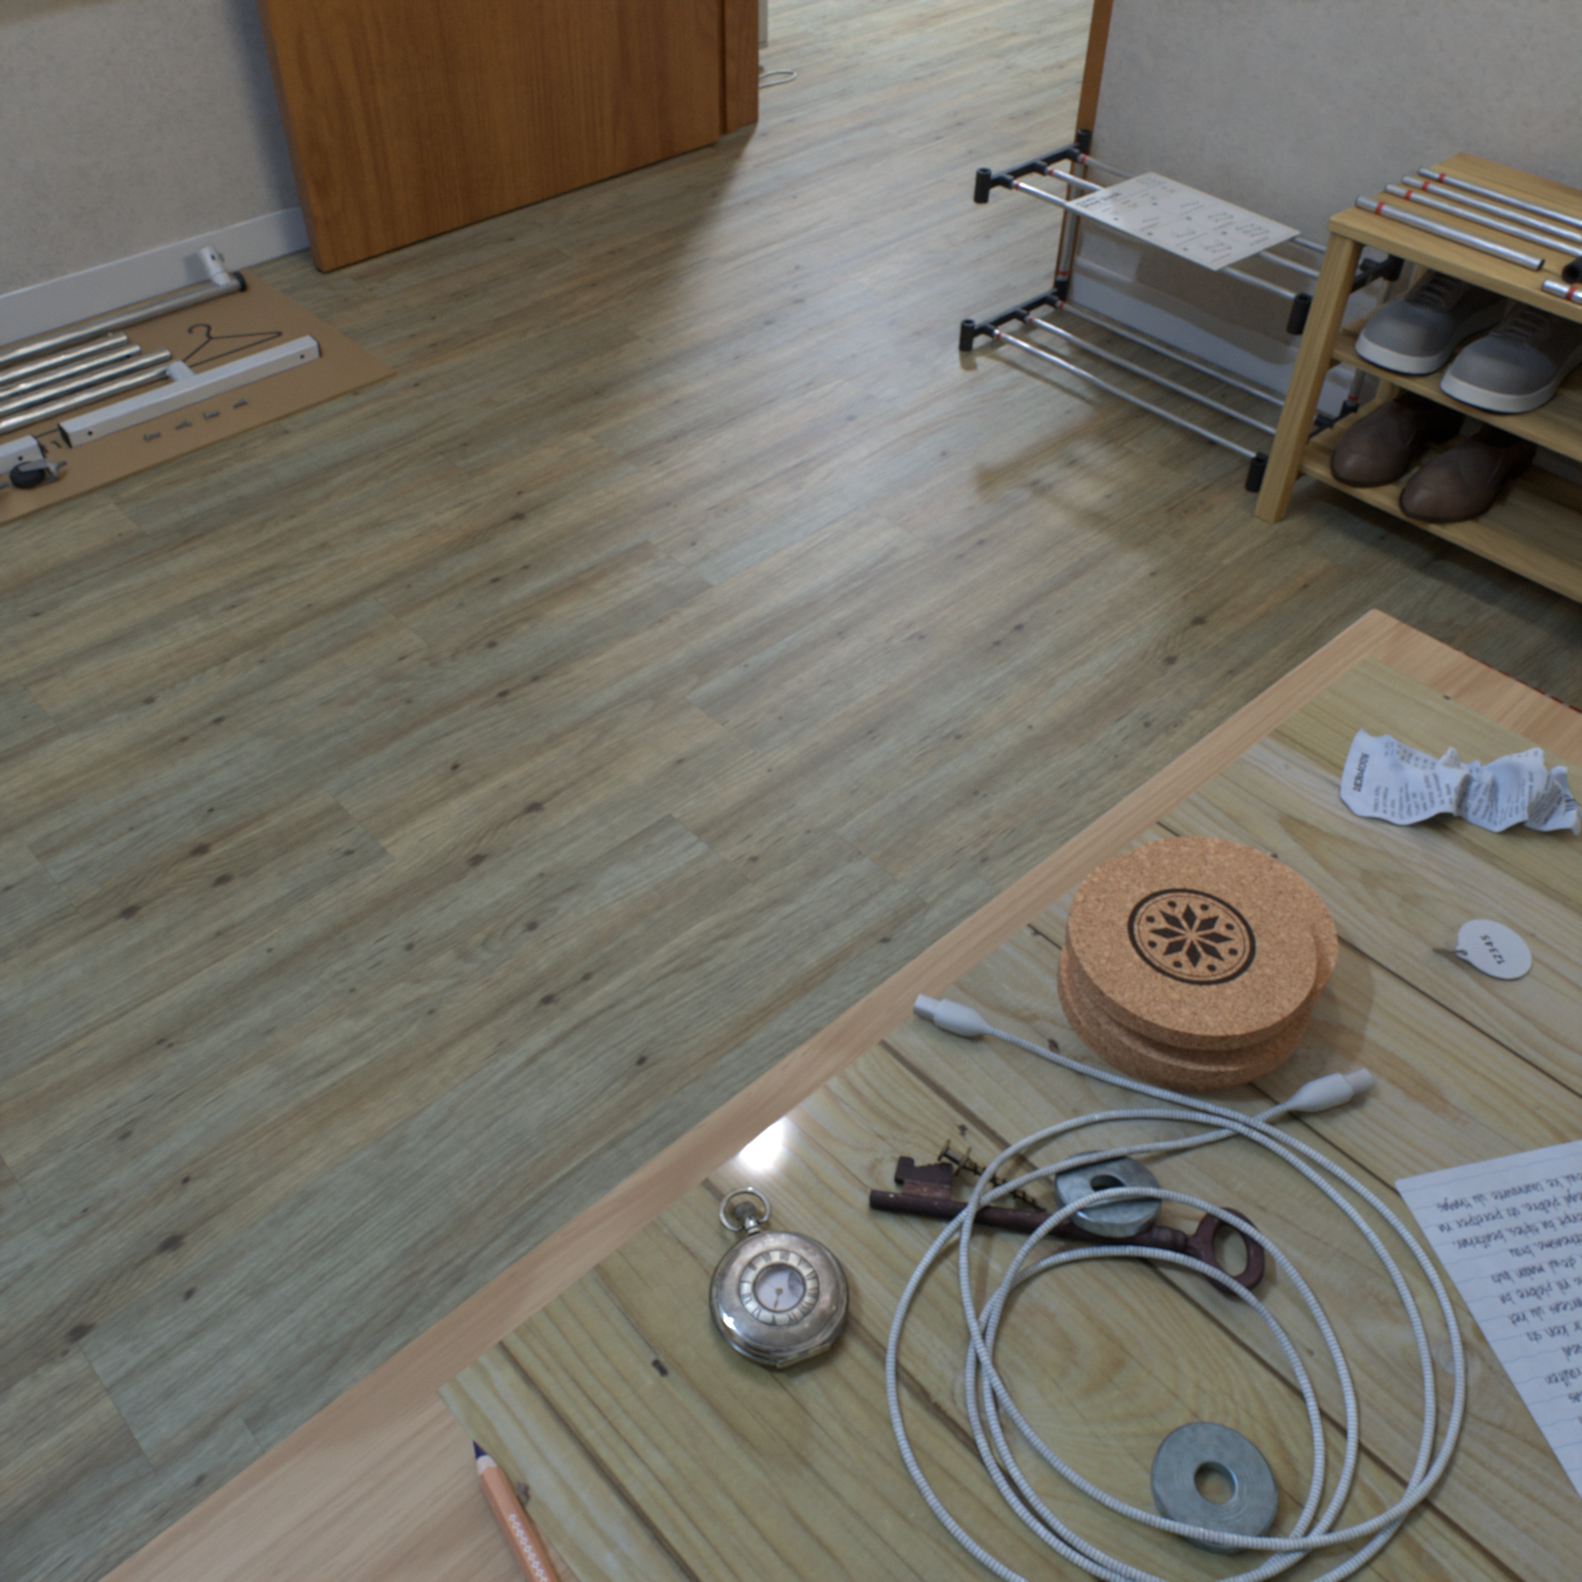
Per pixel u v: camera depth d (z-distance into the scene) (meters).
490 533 2.158
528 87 2.835
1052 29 3.818
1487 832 0.704
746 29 3.175
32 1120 1.435
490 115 2.810
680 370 2.511
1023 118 3.367
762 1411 0.502
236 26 2.543
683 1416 0.500
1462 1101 0.595
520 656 1.955
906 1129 0.582
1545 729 0.759
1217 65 2.299
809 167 3.148
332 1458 0.489
